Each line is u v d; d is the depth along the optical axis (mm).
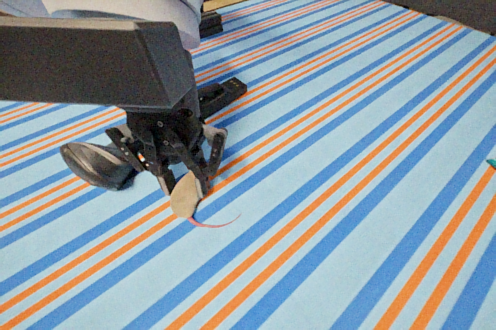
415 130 262
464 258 173
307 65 360
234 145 253
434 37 413
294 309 155
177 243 185
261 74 346
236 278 168
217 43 417
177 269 172
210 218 198
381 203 204
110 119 286
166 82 52
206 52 395
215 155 153
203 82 335
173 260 177
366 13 495
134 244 185
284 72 348
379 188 214
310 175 225
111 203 210
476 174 221
